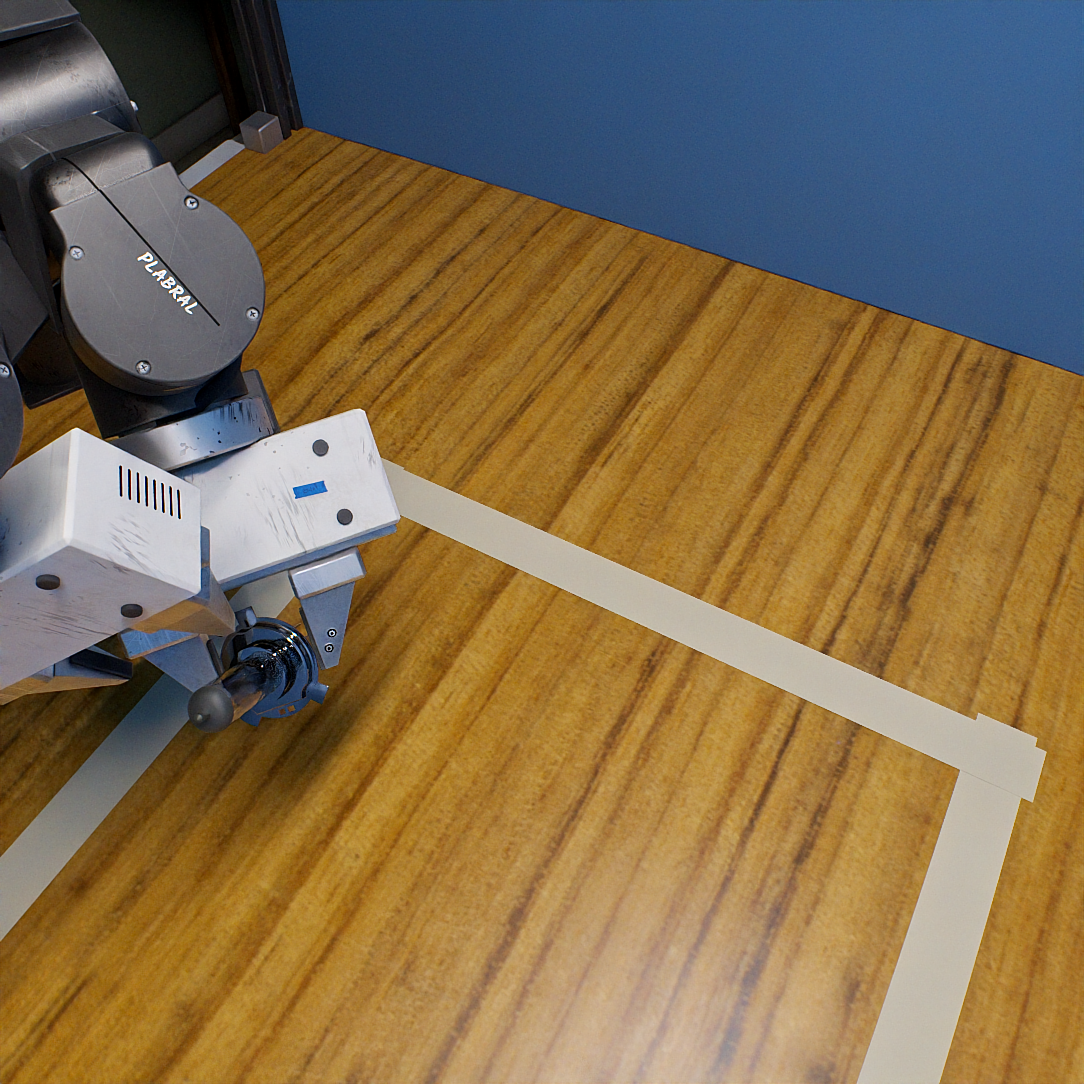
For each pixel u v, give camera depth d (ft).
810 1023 1.525
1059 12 1.866
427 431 2.331
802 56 2.196
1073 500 2.161
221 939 1.624
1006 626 1.965
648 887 1.664
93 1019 1.548
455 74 2.730
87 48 1.044
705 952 1.596
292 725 1.866
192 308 0.943
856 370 2.429
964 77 2.047
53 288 1.064
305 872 1.692
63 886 1.682
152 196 0.922
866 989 1.554
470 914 1.643
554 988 1.568
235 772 1.809
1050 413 2.326
